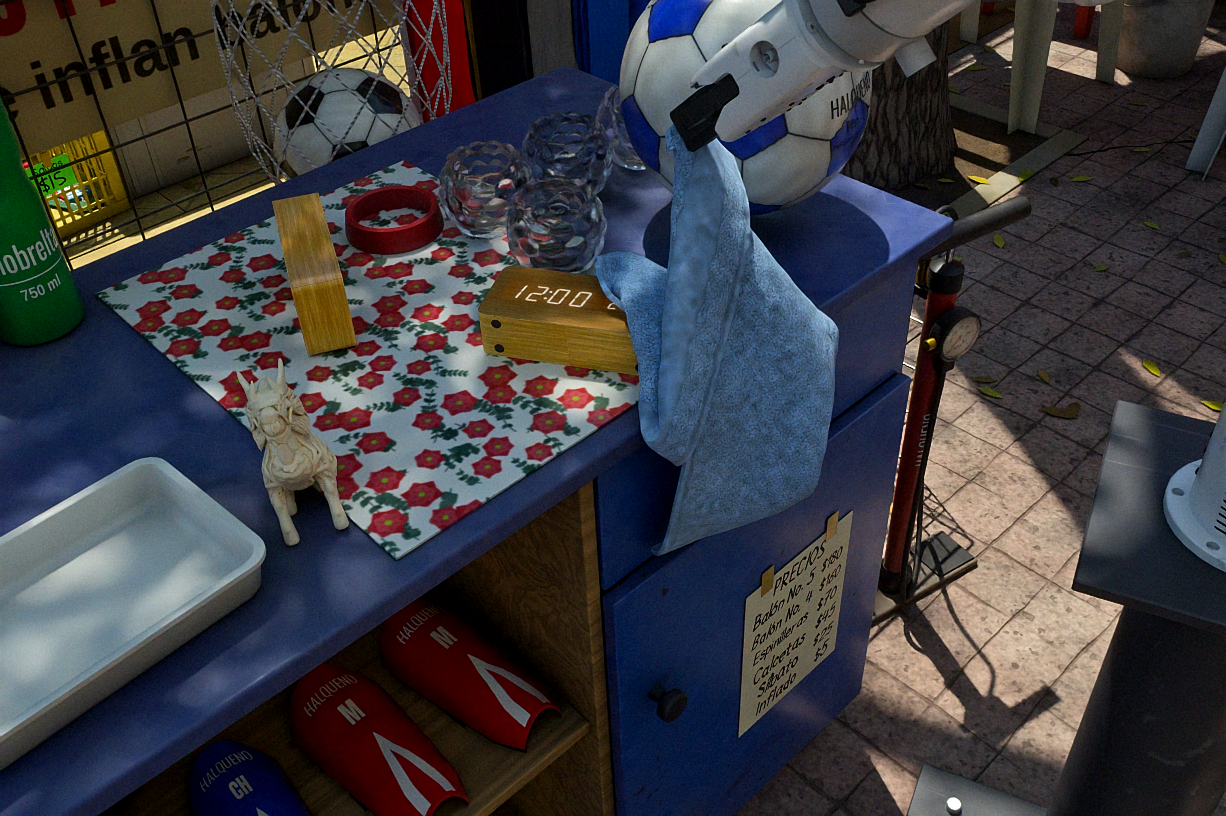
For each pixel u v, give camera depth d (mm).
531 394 880
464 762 1032
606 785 1122
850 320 1038
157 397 901
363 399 884
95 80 1386
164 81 1446
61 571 756
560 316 889
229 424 872
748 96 682
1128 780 968
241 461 838
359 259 1042
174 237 1092
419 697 1089
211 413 883
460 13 1589
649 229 1068
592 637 975
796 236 1047
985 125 2896
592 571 928
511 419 858
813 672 1337
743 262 843
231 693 678
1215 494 802
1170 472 881
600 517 894
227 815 962
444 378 900
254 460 839
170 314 986
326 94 1379
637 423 853
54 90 1358
